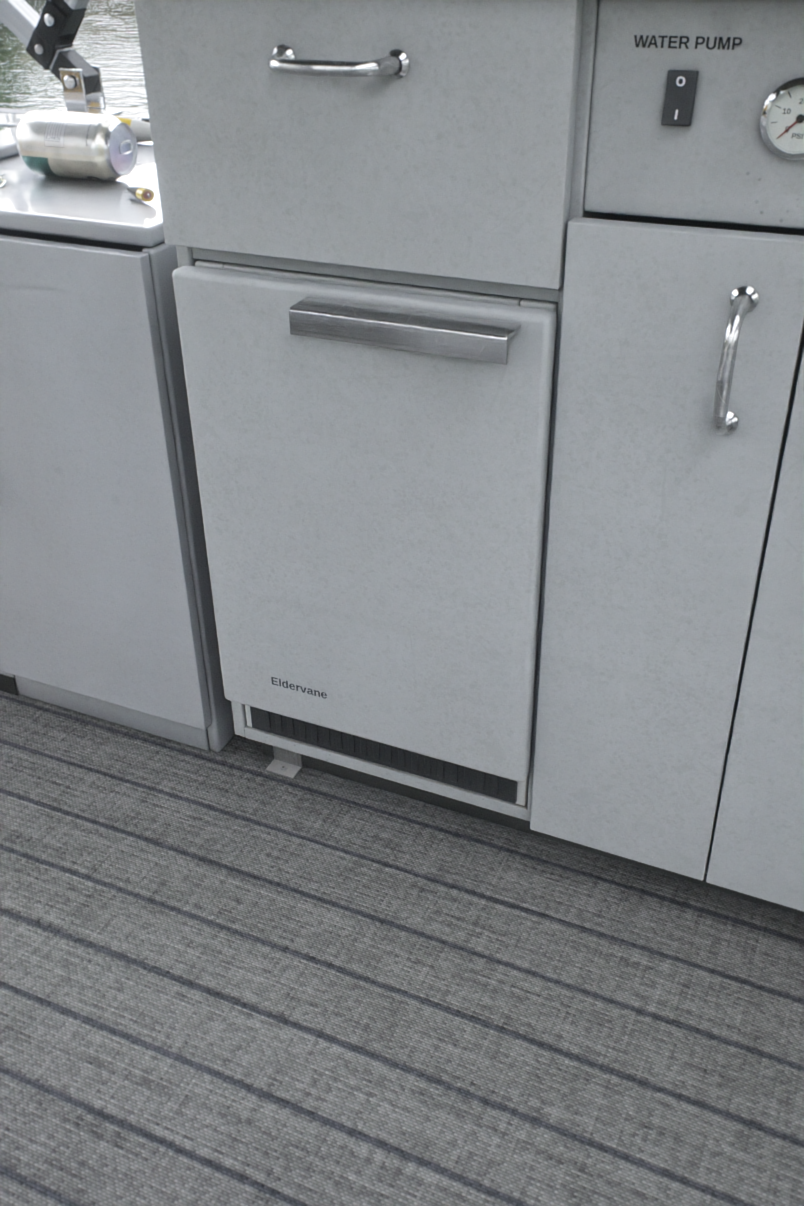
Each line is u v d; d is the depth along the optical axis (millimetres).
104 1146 1000
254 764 1429
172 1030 1099
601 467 976
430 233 936
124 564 1315
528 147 869
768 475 917
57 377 1213
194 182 1006
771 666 1003
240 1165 983
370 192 940
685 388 910
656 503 971
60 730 1494
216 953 1177
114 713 1492
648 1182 965
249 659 1263
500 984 1137
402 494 1064
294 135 944
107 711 1496
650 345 905
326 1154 990
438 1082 1046
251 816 1349
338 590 1157
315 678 1234
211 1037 1091
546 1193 958
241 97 947
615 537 1004
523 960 1162
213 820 1344
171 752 1452
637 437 948
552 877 1258
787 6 770
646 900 1228
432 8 848
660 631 1033
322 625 1190
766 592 970
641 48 819
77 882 1265
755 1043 1077
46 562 1371
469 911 1218
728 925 1197
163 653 1364
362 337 959
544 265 909
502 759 1177
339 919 1212
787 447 900
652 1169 974
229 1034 1094
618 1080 1045
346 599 1158
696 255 856
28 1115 1027
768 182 827
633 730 1102
